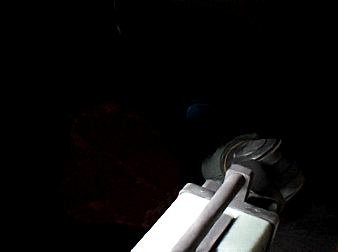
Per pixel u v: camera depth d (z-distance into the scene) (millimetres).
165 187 1081
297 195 1100
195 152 1006
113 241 1032
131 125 1170
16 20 1384
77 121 1172
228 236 616
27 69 1285
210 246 595
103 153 1125
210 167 907
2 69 1284
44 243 1029
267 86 1207
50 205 1074
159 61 1310
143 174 1095
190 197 659
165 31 1284
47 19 1354
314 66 1160
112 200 1059
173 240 600
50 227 1045
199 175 974
